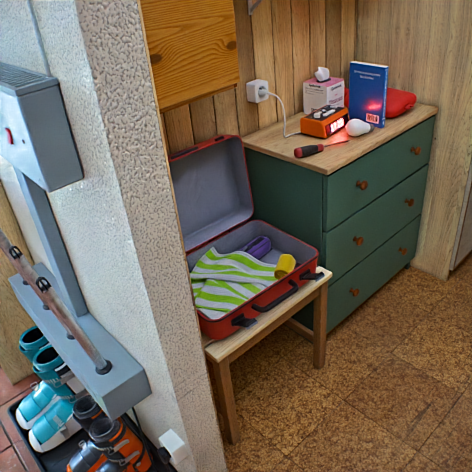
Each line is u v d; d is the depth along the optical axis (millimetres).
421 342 1796
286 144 1542
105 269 991
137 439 1380
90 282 1146
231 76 1310
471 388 1590
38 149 744
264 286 1438
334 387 1664
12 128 788
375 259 1834
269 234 1607
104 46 625
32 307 1344
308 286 1449
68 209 1007
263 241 1567
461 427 1468
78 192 899
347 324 1920
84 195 878
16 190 1357
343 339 1854
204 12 1168
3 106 773
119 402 1100
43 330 1339
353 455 1435
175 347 965
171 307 912
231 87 1344
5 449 1555
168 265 865
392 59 1791
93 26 603
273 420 1574
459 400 1556
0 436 1597
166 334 931
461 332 1815
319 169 1386
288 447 1483
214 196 1587
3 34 842
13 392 1767
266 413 1600
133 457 1358
